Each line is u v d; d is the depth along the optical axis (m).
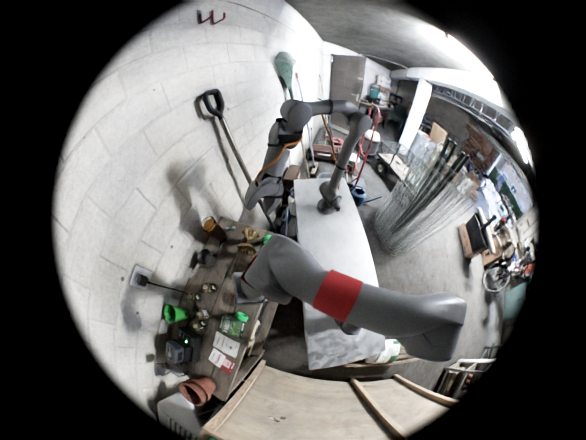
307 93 1.436
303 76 1.106
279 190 0.394
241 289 0.288
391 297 0.080
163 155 0.294
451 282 0.959
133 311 0.187
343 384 0.580
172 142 0.309
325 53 1.424
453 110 1.702
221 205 0.688
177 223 0.430
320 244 0.612
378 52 1.057
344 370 0.716
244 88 0.504
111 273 0.136
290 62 0.739
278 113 0.956
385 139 2.893
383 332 0.069
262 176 0.369
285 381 0.586
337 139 2.401
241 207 0.889
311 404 0.329
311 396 0.421
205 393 0.147
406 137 2.146
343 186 0.801
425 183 0.828
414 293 1.032
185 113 0.301
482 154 1.412
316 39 0.899
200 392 0.134
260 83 0.590
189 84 0.240
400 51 0.608
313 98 1.776
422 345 0.058
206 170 0.519
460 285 0.881
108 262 0.131
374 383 0.516
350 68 1.530
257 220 1.176
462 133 1.914
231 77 0.388
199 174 0.487
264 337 0.798
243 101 0.551
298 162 1.979
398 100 3.603
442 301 0.057
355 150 2.445
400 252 1.214
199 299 0.461
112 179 0.134
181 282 0.468
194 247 0.545
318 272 0.126
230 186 0.721
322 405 0.316
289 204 1.470
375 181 1.942
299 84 1.013
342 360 0.334
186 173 0.419
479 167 1.719
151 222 0.309
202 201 0.547
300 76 1.038
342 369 0.725
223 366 0.300
